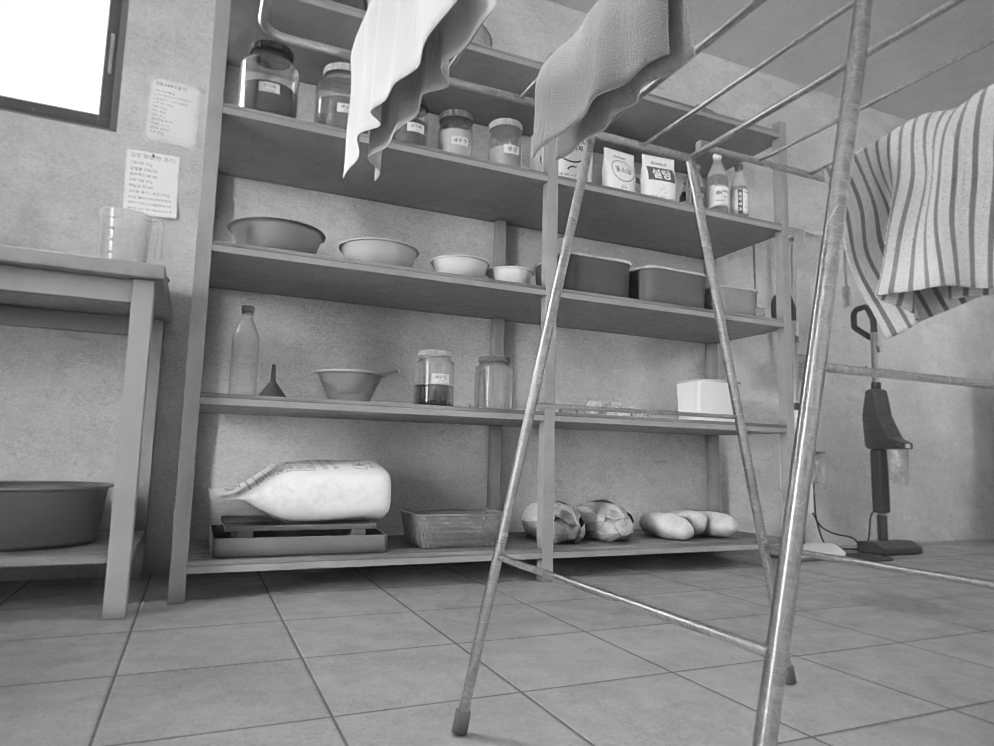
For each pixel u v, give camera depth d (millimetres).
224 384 2160
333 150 2017
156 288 1661
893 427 2973
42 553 1484
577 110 830
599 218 2531
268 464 2190
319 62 2227
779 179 2645
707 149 1142
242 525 1784
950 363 3667
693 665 1250
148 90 2156
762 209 3208
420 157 2050
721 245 2811
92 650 1253
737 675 1197
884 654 1353
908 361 3527
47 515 1538
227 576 2026
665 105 2444
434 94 2407
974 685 1173
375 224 2419
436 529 2168
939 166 995
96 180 2070
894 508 3372
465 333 2519
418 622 1522
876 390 3016
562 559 2531
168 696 1029
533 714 992
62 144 2042
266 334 2228
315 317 2299
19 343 1947
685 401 2573
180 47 2209
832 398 3272
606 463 2713
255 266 1902
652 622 1575
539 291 2150
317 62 2227
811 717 1006
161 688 1062
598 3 801
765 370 3113
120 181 2097
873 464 3007
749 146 2744
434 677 1147
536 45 2778
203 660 1209
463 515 2041
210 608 1609
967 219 971
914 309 1057
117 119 2147
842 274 3389
